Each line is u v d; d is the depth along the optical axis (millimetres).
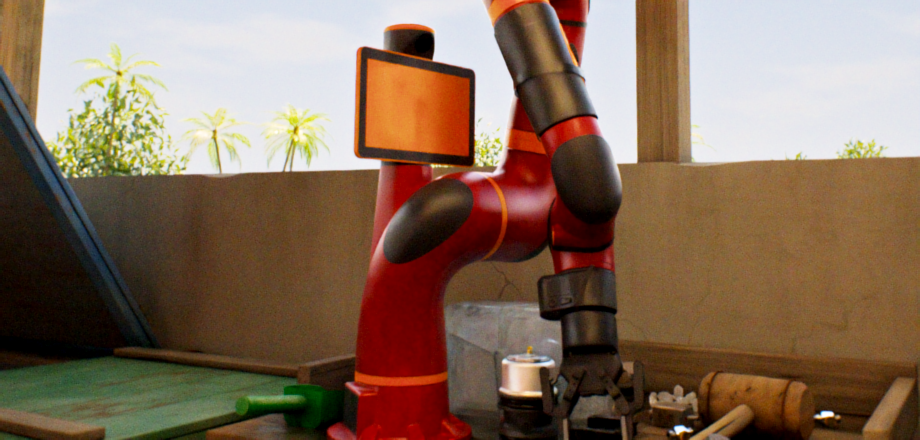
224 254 2334
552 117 1155
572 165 1132
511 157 1406
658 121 1819
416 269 1243
